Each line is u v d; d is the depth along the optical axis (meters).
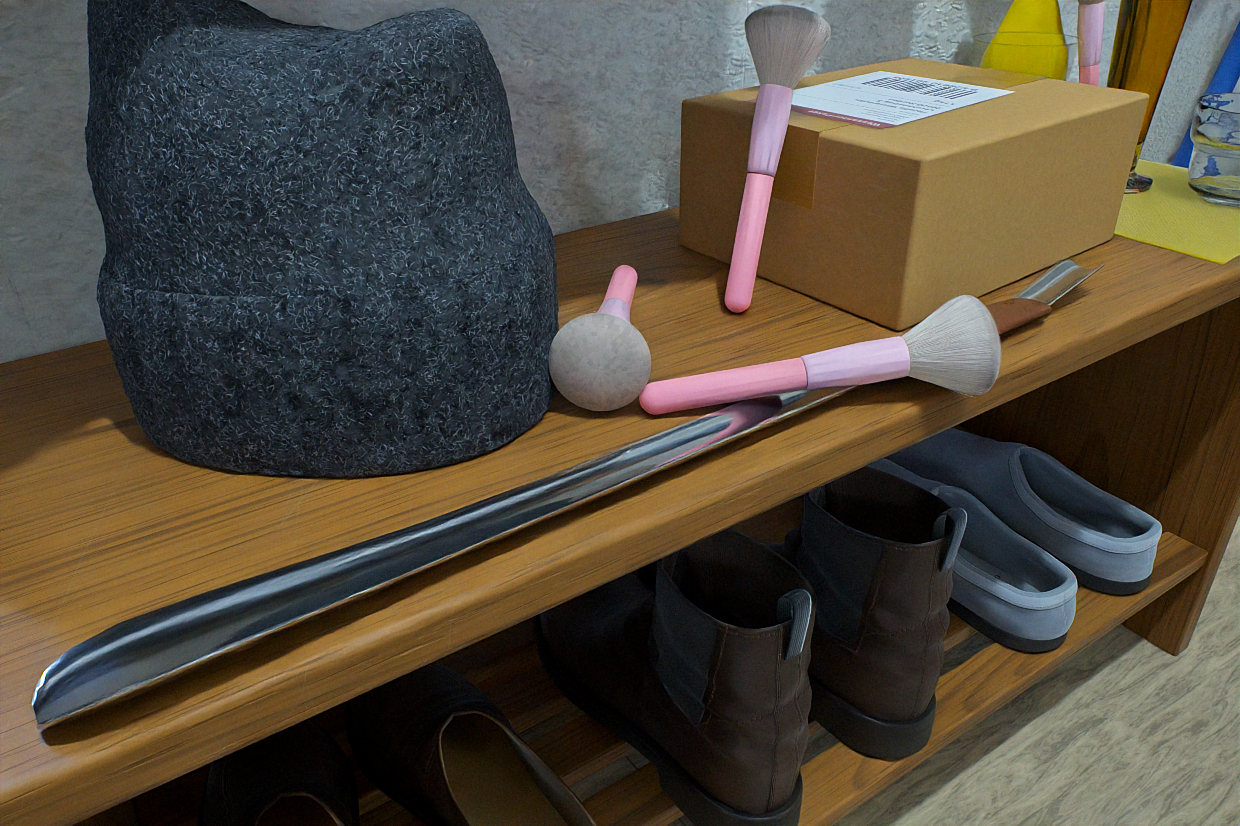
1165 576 0.834
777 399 0.462
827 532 0.619
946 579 0.607
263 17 0.413
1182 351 0.831
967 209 0.526
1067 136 0.563
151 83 0.365
